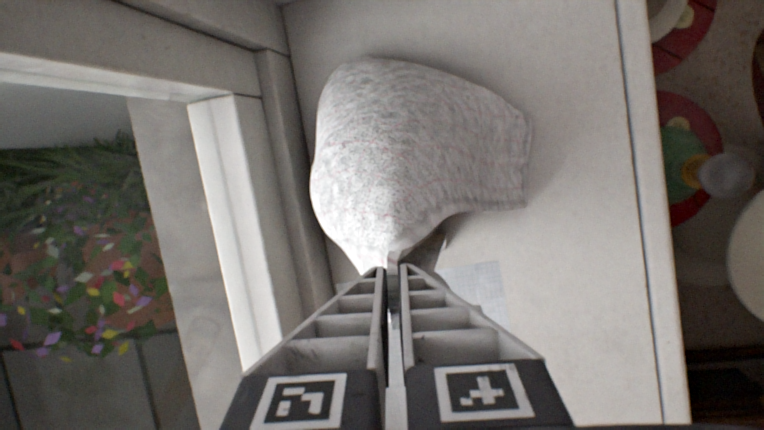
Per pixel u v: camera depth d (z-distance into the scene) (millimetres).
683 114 986
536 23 463
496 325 138
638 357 489
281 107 475
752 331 1288
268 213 448
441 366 119
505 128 457
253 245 433
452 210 273
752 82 1123
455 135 349
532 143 479
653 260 474
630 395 496
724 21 1200
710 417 944
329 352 137
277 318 439
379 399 122
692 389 1229
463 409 104
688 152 808
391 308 189
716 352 1228
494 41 472
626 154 465
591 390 503
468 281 510
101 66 274
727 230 1008
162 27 333
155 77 319
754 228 847
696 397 1229
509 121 459
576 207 480
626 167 466
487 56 475
